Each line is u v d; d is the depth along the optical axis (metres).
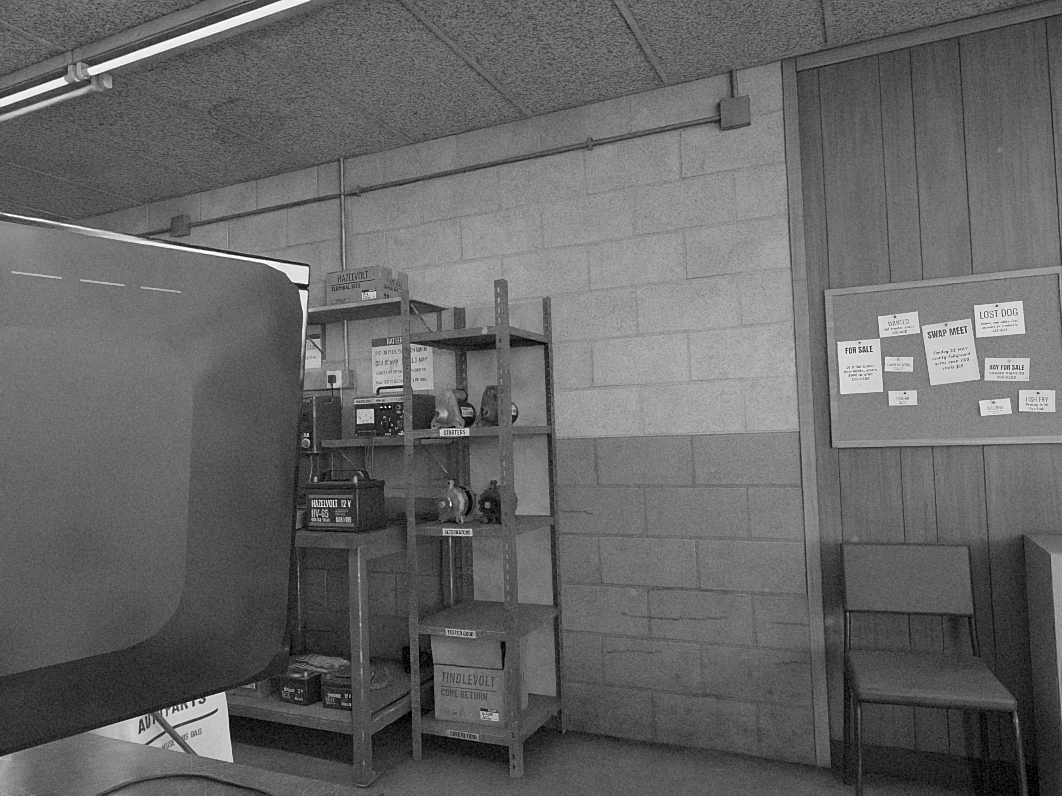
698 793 2.551
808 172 2.789
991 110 2.549
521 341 3.246
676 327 2.984
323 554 3.686
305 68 2.783
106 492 0.393
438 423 3.023
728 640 2.870
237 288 0.454
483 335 3.050
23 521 0.366
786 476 2.796
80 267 0.390
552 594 3.161
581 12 2.475
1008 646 2.491
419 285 3.492
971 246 2.564
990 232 2.541
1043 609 2.236
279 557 0.499
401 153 3.552
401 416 3.222
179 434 0.419
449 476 3.392
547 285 3.221
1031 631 2.431
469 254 3.384
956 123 2.591
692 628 2.927
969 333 2.547
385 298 3.282
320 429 3.426
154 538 0.414
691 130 2.976
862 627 2.676
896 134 2.669
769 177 2.848
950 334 2.572
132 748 0.619
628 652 3.033
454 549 3.336
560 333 3.190
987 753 2.425
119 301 0.398
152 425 0.408
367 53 2.688
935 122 2.618
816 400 2.758
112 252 0.408
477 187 3.376
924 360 2.604
